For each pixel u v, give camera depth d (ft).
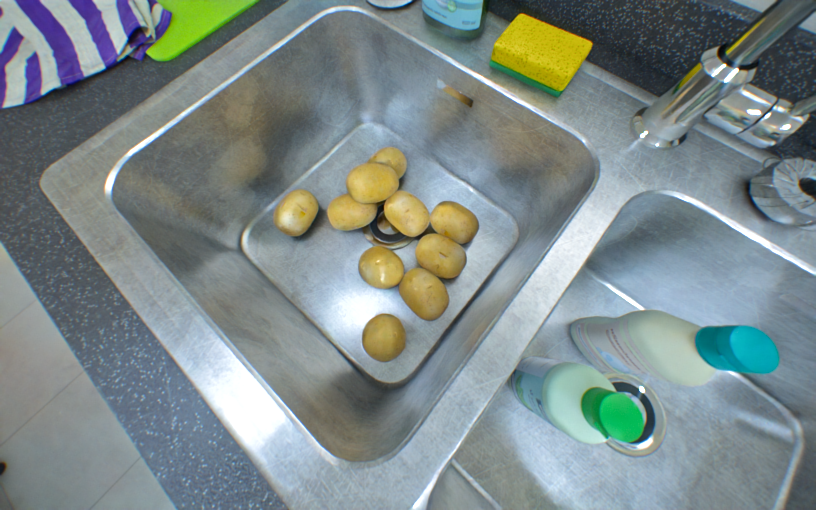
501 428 1.253
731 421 1.236
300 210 1.456
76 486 3.021
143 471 3.049
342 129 1.746
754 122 0.759
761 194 0.834
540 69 0.978
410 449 0.683
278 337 1.025
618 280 1.386
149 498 2.967
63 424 3.223
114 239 0.894
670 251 1.068
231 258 1.357
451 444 0.684
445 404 0.713
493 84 1.068
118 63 1.173
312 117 1.520
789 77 0.863
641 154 0.941
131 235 0.898
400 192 1.456
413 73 1.303
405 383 1.316
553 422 0.880
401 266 1.329
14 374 3.420
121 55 1.154
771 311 0.970
